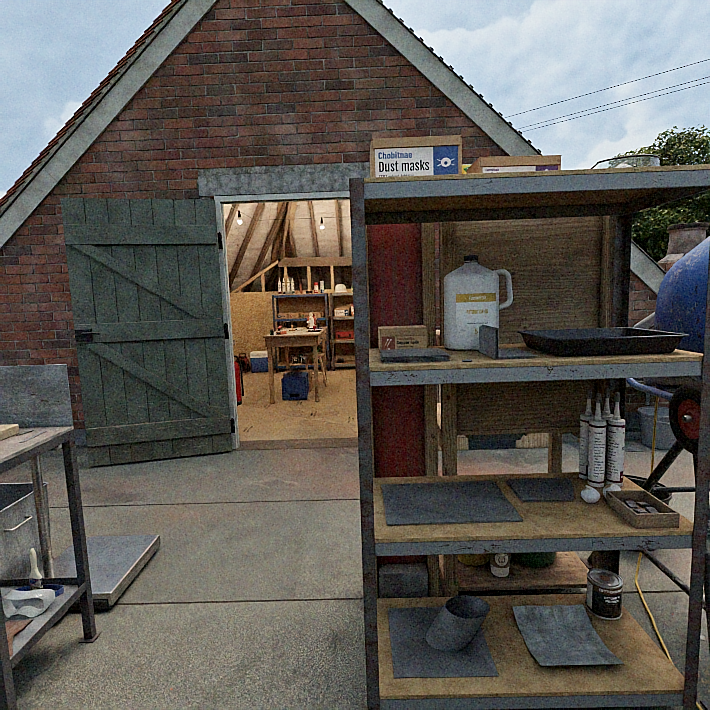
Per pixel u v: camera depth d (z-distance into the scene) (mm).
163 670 1540
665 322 1517
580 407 1656
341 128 3486
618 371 1155
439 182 1105
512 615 1569
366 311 1141
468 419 1666
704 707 1332
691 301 1400
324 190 3540
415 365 1160
